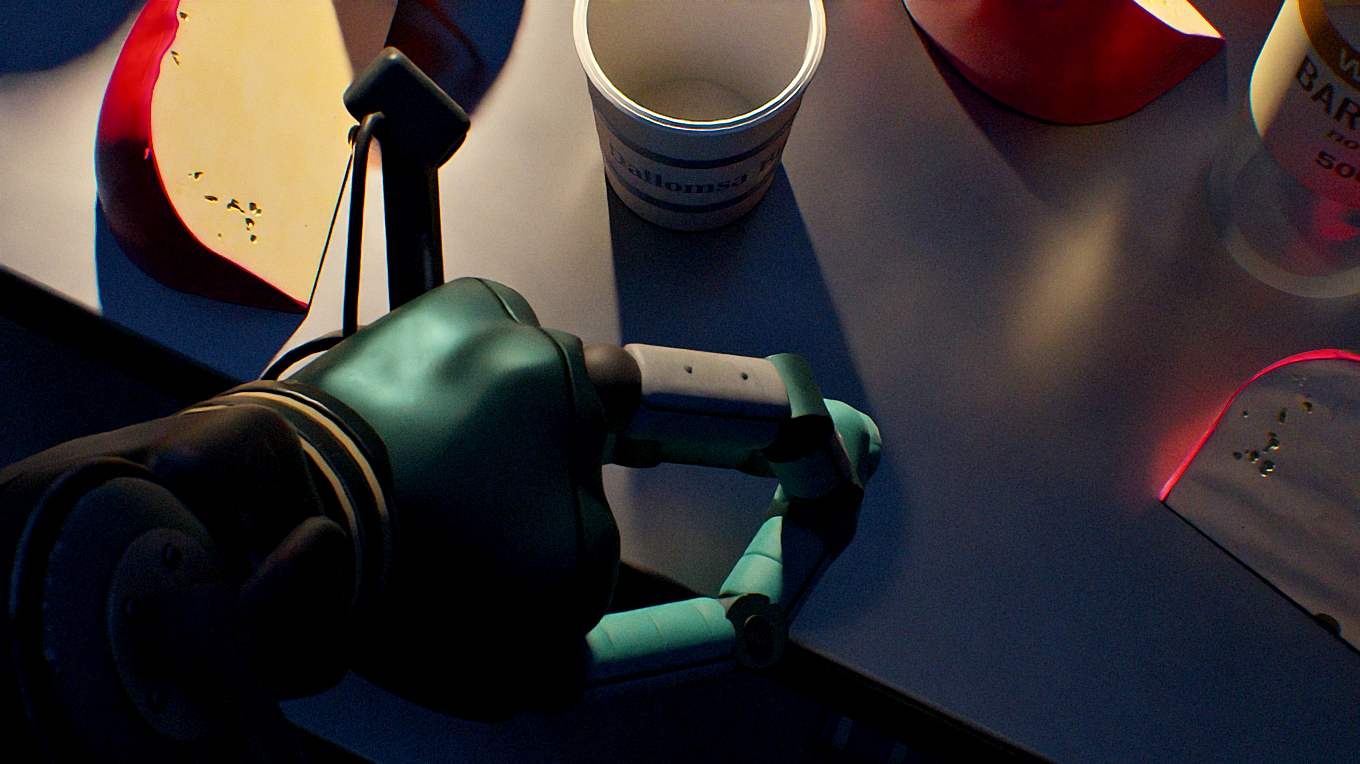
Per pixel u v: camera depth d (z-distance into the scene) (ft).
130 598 1.392
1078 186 2.551
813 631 2.355
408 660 1.771
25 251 2.486
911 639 2.355
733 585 1.957
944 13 2.558
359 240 1.824
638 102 2.559
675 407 1.804
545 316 2.475
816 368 2.462
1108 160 2.564
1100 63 2.496
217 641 1.404
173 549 1.433
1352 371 2.292
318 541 1.521
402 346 1.785
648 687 1.887
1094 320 2.492
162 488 1.470
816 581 1.979
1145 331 2.489
